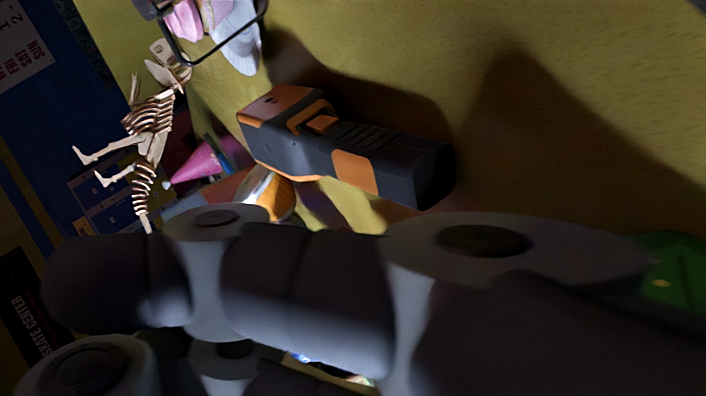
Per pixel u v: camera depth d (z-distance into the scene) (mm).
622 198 188
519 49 185
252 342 87
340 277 54
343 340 54
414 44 230
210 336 74
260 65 450
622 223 194
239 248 64
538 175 208
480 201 252
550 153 197
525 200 223
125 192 4357
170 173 2606
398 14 229
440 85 229
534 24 178
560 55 176
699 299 179
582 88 176
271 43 394
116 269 70
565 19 171
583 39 169
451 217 58
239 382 78
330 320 54
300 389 74
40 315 4730
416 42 228
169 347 90
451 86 223
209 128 951
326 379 79
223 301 66
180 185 2985
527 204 223
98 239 75
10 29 4962
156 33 1287
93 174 4375
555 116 187
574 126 184
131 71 1393
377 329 51
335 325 54
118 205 4347
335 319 54
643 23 160
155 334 91
